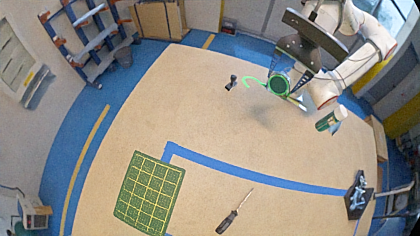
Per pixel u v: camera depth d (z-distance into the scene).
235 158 0.468
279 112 0.559
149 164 0.448
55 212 0.721
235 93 0.599
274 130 0.519
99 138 1.313
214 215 0.373
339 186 0.373
